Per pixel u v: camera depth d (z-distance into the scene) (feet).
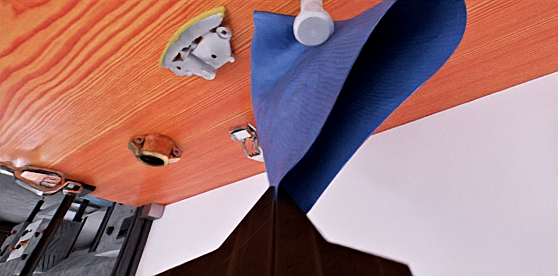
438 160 1.129
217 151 1.520
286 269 0.226
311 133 0.366
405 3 0.438
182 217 2.044
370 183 1.263
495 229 0.899
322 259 0.237
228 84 1.074
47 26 0.848
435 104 1.194
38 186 1.588
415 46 0.453
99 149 1.488
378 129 1.355
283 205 0.334
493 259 0.864
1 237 10.925
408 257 1.010
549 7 0.813
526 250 0.829
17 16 0.819
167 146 1.361
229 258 0.242
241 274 0.222
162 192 2.034
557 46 0.936
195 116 1.246
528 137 0.978
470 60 0.983
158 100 1.149
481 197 0.969
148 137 1.334
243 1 0.786
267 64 0.904
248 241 0.265
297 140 0.393
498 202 0.932
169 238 2.004
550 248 0.802
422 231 1.027
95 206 8.143
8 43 0.900
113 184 1.898
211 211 1.870
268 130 0.535
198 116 1.246
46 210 8.525
